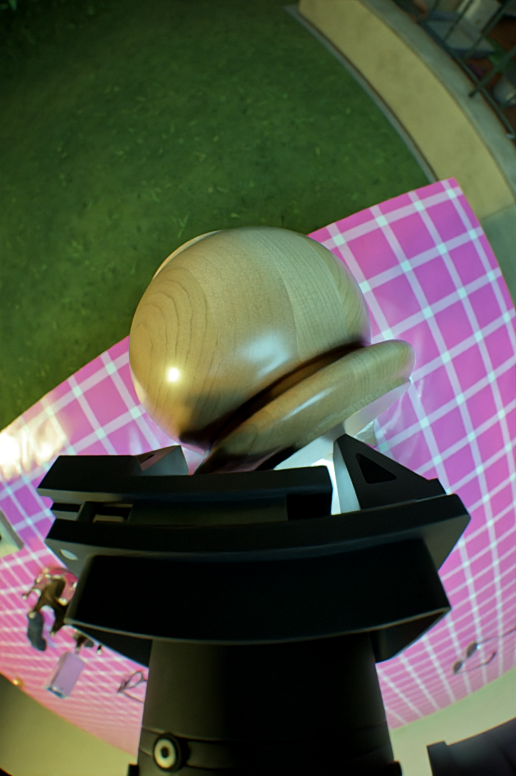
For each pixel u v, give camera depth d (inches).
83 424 12.17
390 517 2.30
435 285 11.64
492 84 34.99
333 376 3.35
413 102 31.72
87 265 40.31
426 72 25.07
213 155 38.41
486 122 24.70
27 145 35.87
